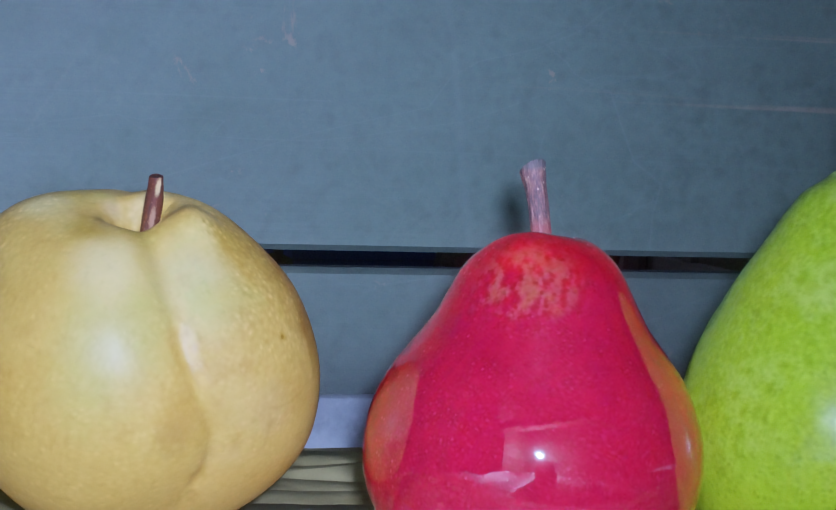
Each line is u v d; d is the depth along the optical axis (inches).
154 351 17.26
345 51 24.73
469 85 25.22
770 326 17.41
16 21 23.63
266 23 24.42
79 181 24.10
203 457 17.80
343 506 20.51
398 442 16.71
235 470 18.05
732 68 26.13
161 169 24.34
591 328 16.49
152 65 24.13
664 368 16.80
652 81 25.86
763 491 17.27
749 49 26.16
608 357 16.40
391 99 24.97
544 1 25.32
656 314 26.61
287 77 24.59
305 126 24.73
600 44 25.60
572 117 25.64
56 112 23.91
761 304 17.59
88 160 24.09
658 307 26.60
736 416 17.43
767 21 26.17
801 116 26.49
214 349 17.50
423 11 24.92
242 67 24.42
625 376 16.37
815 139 26.59
